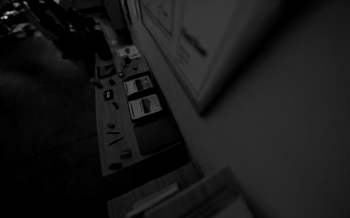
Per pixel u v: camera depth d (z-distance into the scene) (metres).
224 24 0.156
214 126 0.315
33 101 1.732
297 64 0.099
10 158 1.241
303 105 0.105
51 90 1.895
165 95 0.873
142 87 1.020
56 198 1.099
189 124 0.538
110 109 0.875
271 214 0.192
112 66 1.115
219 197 0.240
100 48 1.038
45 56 2.430
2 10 3.124
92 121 1.656
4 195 1.041
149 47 0.837
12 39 2.779
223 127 0.272
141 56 1.288
